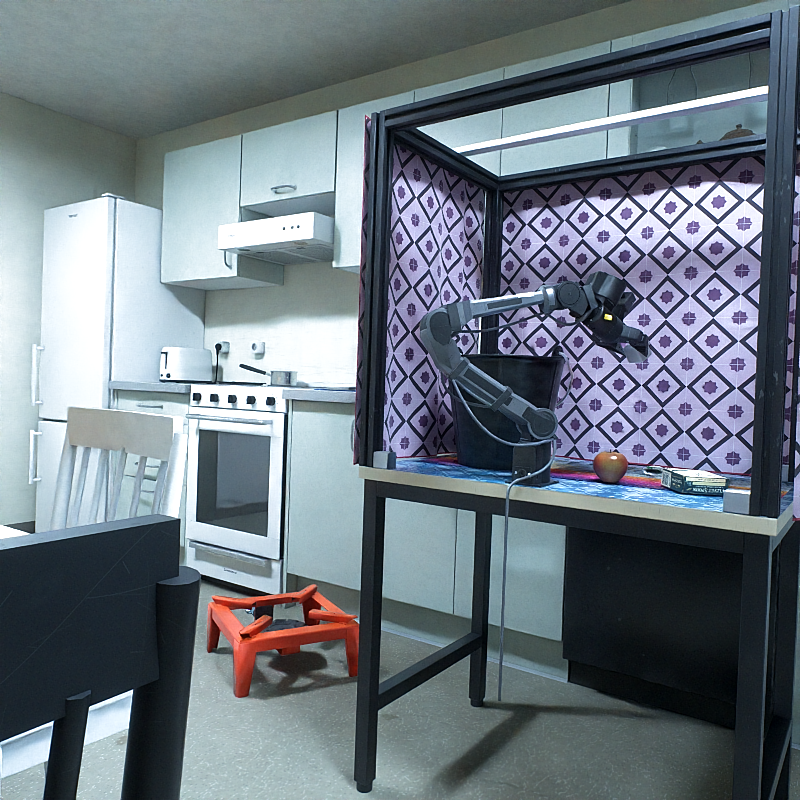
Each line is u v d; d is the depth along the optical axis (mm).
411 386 1776
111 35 3023
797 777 1700
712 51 1143
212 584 3116
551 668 2233
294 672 2209
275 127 3214
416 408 1790
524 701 2063
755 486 1097
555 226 1957
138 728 331
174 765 338
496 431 1567
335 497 2670
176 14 2828
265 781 1604
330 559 2682
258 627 2092
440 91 2704
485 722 1925
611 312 1401
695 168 1727
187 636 332
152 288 3677
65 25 2949
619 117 1558
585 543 2094
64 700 288
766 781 1290
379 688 1627
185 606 328
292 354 3591
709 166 1707
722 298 1686
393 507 2514
